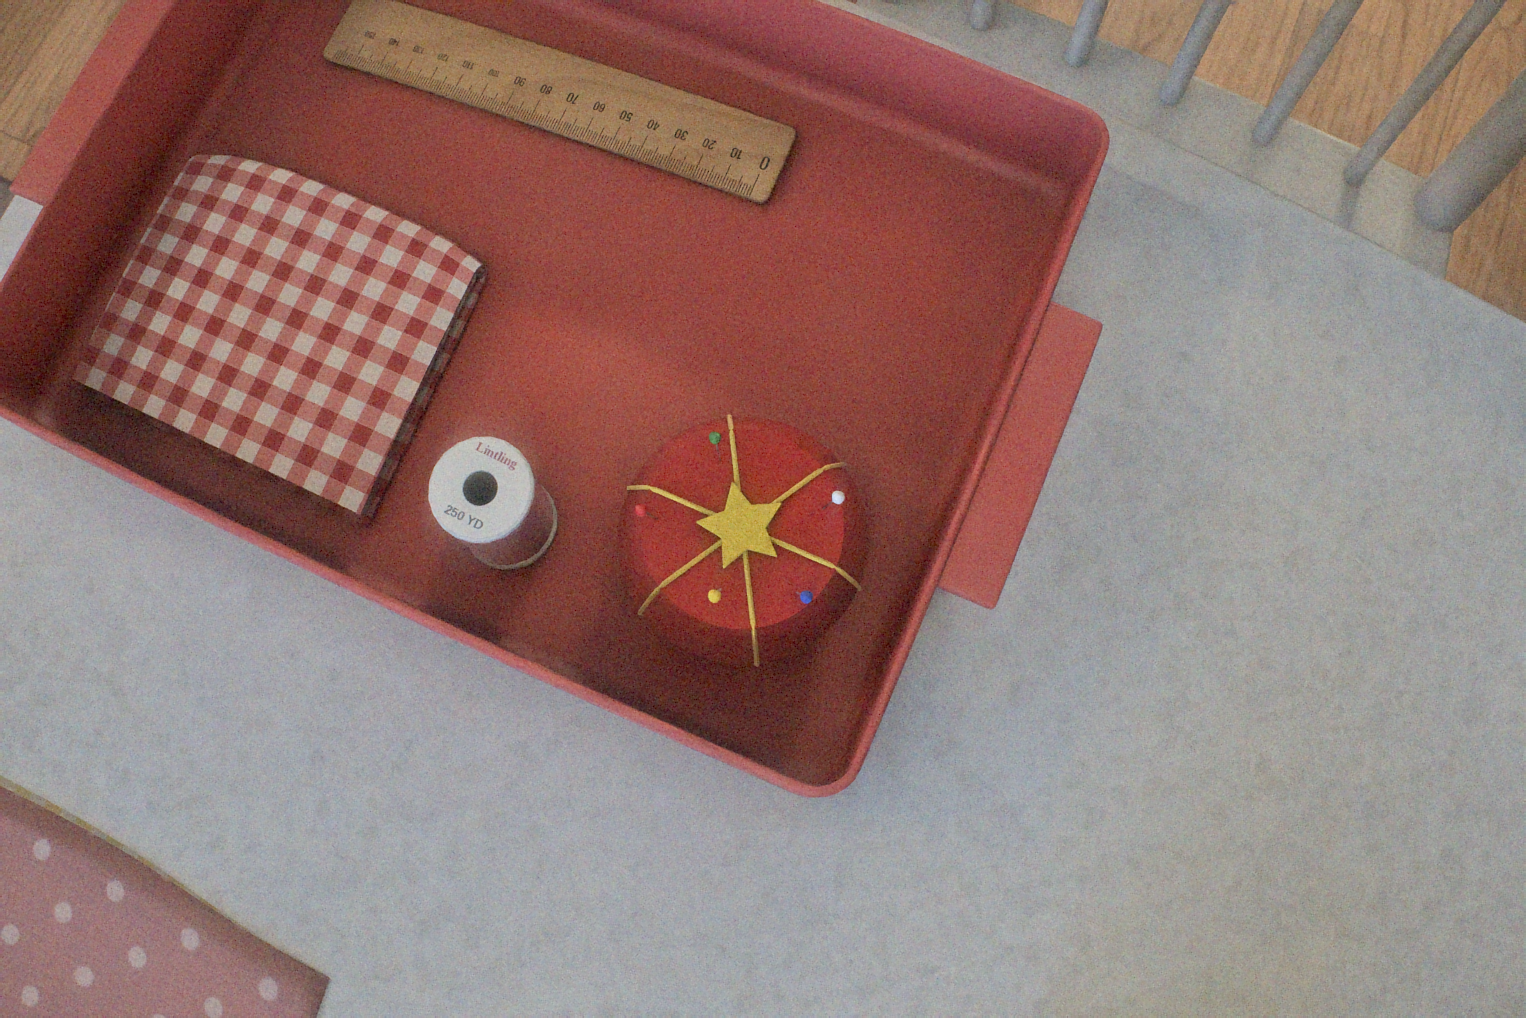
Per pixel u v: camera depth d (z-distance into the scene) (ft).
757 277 1.347
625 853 1.232
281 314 1.289
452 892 1.222
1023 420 1.160
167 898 1.212
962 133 1.360
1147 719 1.263
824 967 1.211
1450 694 1.270
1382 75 4.144
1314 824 1.241
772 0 1.266
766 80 1.395
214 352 1.280
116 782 1.239
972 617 1.284
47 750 1.244
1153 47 4.145
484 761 1.250
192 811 1.234
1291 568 1.297
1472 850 1.235
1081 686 1.270
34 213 1.373
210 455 1.302
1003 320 1.340
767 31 1.326
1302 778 1.251
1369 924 1.220
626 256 1.351
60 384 1.316
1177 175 1.390
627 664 1.261
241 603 1.280
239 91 1.395
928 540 1.284
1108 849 1.236
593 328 1.334
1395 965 1.210
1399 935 1.217
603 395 1.319
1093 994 1.206
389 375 1.278
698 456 1.174
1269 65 4.140
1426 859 1.233
